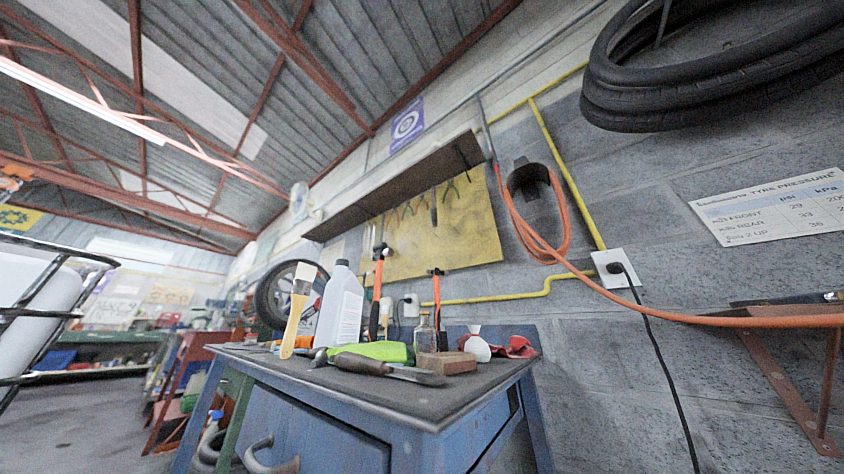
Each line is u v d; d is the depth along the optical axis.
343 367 0.279
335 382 0.221
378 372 0.250
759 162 0.502
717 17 0.657
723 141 0.553
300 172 3.041
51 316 0.673
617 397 0.514
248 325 1.402
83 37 1.926
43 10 1.791
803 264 0.420
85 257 0.745
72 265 3.845
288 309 1.283
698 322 0.291
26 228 3.591
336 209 2.224
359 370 0.264
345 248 1.742
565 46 1.019
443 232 1.046
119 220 4.452
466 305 0.858
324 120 2.318
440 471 0.181
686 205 0.555
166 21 1.748
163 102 2.382
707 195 0.537
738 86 0.467
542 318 0.673
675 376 0.471
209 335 1.857
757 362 0.413
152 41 1.888
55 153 3.352
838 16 0.378
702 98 0.505
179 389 2.243
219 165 2.681
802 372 0.383
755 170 0.501
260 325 1.457
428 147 1.492
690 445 0.386
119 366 3.732
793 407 0.376
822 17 0.384
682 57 0.681
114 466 1.327
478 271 0.882
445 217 1.074
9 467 1.302
